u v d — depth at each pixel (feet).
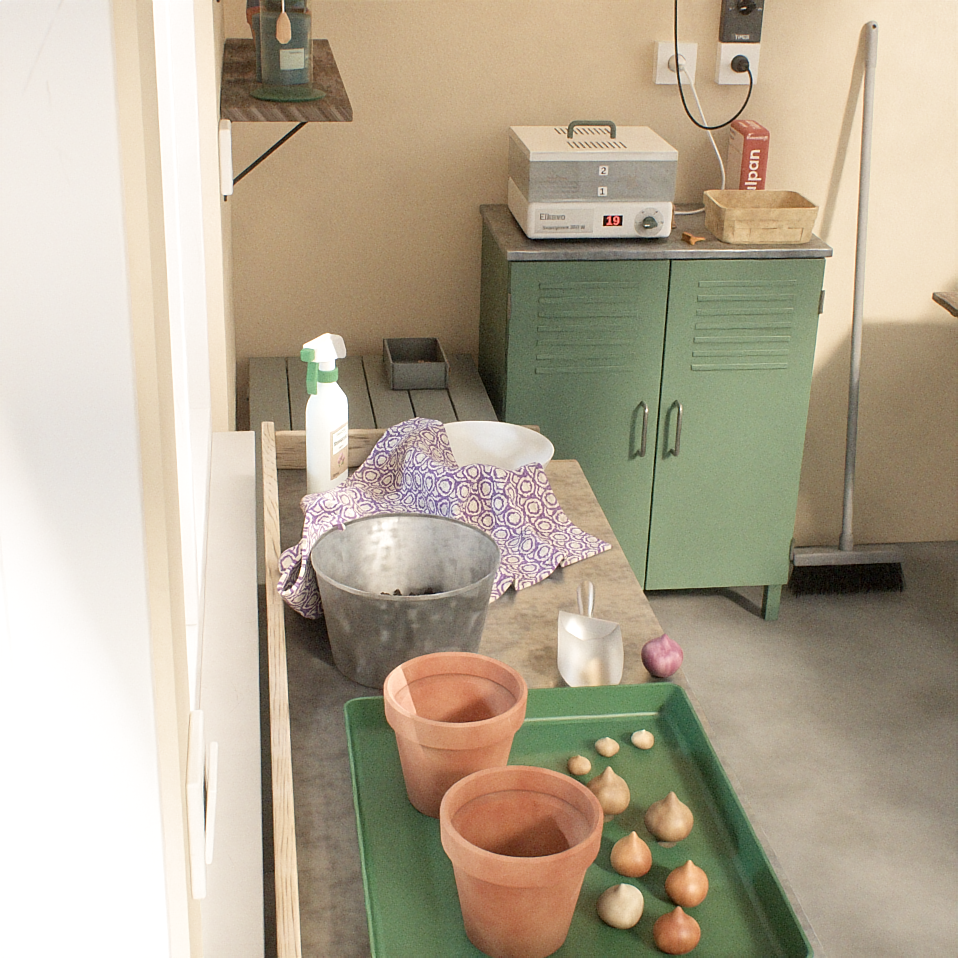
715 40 11.068
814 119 11.399
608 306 10.359
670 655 5.629
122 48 2.300
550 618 6.093
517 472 6.820
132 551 2.546
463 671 5.015
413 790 4.847
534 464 6.893
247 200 11.059
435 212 11.283
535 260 10.195
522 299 10.256
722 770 4.930
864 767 9.869
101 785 2.714
